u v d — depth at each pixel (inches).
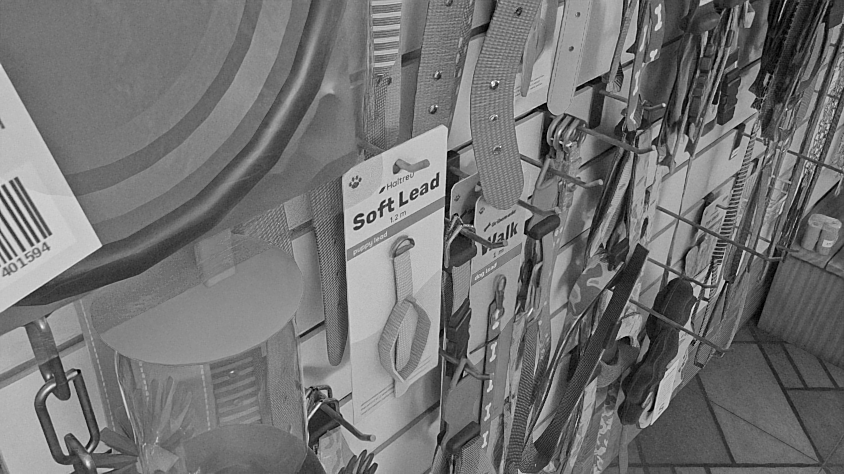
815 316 71.04
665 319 38.85
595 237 32.65
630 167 32.07
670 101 33.09
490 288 27.39
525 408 32.46
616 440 60.93
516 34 21.03
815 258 67.55
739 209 49.75
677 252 47.59
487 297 27.51
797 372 70.93
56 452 10.17
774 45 38.14
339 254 20.63
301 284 11.04
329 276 20.35
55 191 5.93
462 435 26.05
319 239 19.36
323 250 19.68
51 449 10.13
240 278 10.34
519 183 23.81
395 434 32.18
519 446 33.62
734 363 71.71
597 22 29.85
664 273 43.02
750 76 44.13
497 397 31.60
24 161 5.64
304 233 22.96
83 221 6.22
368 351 21.53
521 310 34.06
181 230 7.18
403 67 23.02
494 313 27.81
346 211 18.42
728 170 48.13
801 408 67.39
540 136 30.24
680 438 64.45
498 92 21.82
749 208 39.33
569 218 35.06
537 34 24.25
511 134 22.78
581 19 23.09
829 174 68.06
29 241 5.96
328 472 24.14
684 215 45.88
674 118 29.47
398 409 31.11
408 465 33.72
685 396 68.26
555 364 35.66
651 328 42.64
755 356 72.51
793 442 64.34
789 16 37.91
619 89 26.82
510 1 20.32
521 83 24.31
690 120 31.53
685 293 41.29
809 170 56.01
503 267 27.44
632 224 34.38
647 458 62.72
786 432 65.19
